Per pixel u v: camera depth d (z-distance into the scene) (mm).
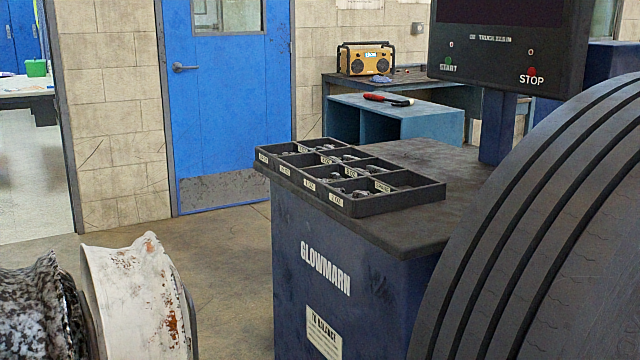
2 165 5040
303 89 4055
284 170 1565
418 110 2171
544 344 701
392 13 4252
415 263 1195
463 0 1646
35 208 4000
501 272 777
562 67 1391
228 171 3930
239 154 3937
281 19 3823
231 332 2508
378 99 2349
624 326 697
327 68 4105
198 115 3718
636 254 691
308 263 1604
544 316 711
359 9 4105
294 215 1639
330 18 4010
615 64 1393
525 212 811
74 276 3016
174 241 3454
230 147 3890
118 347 1755
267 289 2881
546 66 1431
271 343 2428
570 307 692
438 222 1263
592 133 819
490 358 754
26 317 1695
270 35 3815
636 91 872
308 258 1599
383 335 1308
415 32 4346
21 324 1681
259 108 3918
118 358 1757
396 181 1494
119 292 1810
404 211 1329
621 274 688
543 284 730
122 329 1770
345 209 1303
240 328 2539
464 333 796
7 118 7042
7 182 4570
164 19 3453
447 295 843
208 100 3725
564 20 1367
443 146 1921
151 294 1856
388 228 1230
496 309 766
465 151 1857
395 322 1255
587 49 1390
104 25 3305
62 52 3236
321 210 1401
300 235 1623
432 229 1225
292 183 1535
